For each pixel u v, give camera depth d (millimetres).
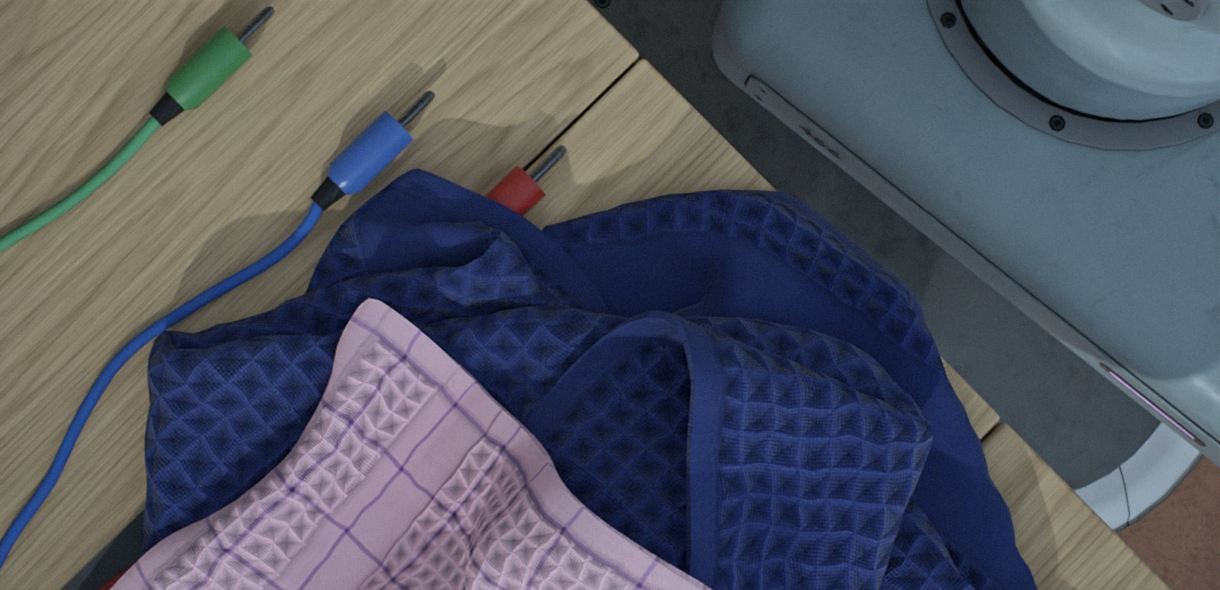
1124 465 1276
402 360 683
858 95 876
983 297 1280
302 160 717
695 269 711
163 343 692
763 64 885
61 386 709
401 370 684
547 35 723
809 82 879
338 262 707
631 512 660
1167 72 789
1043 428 1275
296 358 686
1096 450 1275
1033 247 875
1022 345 1279
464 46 721
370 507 690
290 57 719
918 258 1280
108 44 717
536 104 721
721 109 1283
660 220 708
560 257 707
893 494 674
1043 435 1275
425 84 720
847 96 877
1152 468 1277
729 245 705
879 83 876
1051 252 874
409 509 689
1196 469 1526
